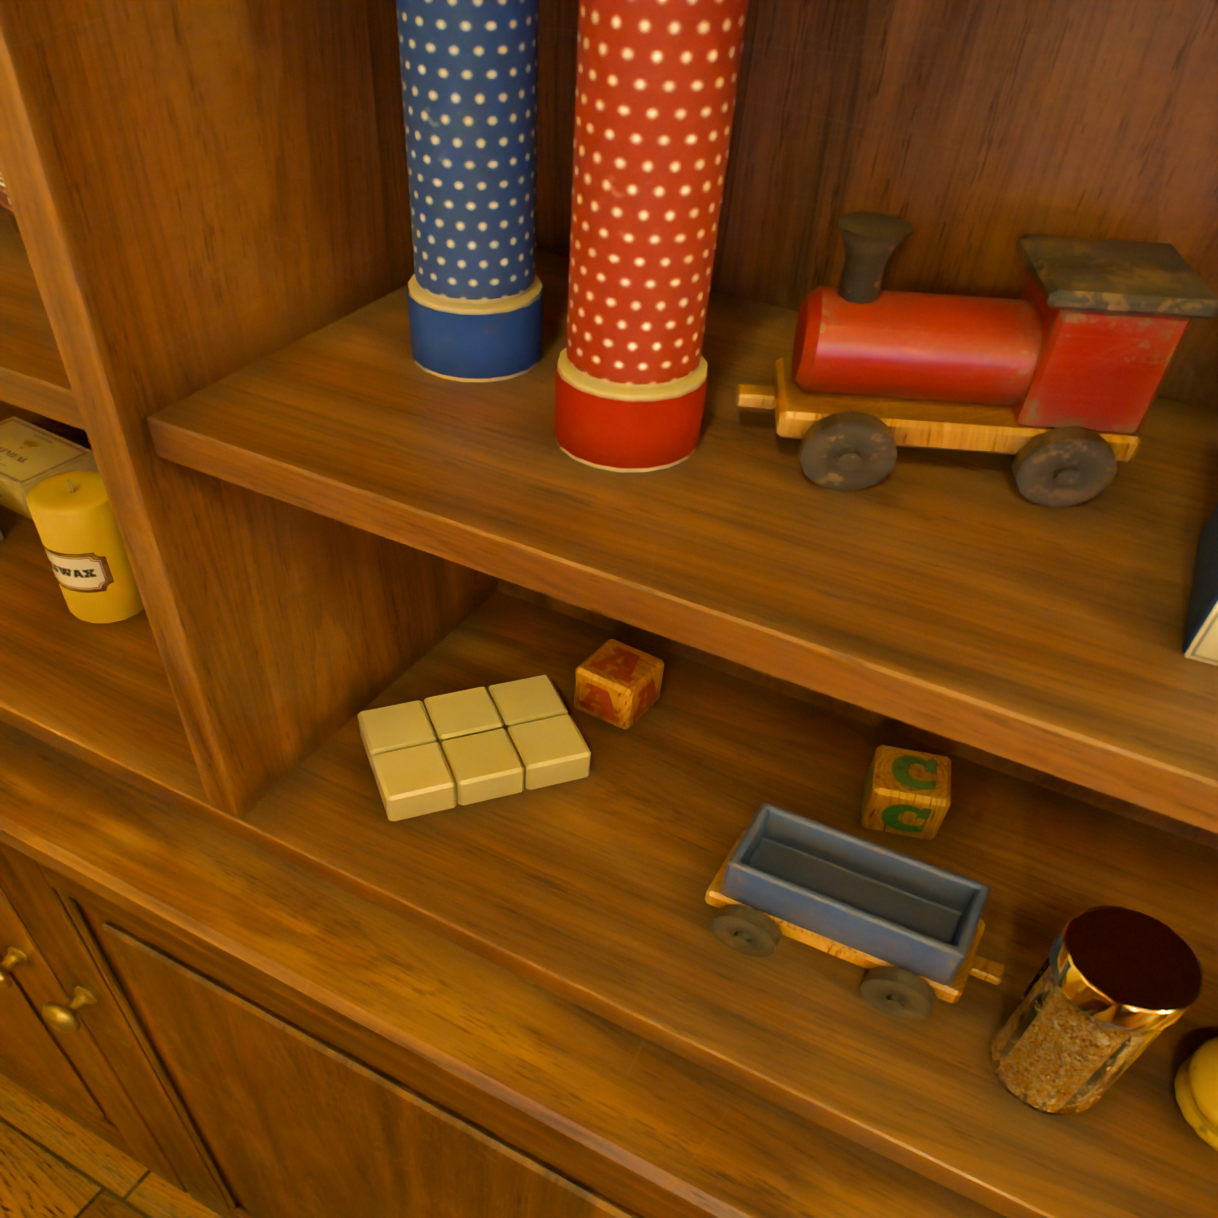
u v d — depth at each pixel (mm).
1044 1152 468
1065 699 316
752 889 518
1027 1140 472
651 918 552
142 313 401
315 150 442
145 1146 1109
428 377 454
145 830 607
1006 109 426
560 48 495
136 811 617
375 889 561
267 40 400
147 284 397
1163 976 418
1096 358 363
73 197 358
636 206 336
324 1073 660
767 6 444
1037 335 368
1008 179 441
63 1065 1055
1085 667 327
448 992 537
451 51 366
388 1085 620
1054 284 349
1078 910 565
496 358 446
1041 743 312
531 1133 549
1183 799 301
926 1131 473
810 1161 480
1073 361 364
